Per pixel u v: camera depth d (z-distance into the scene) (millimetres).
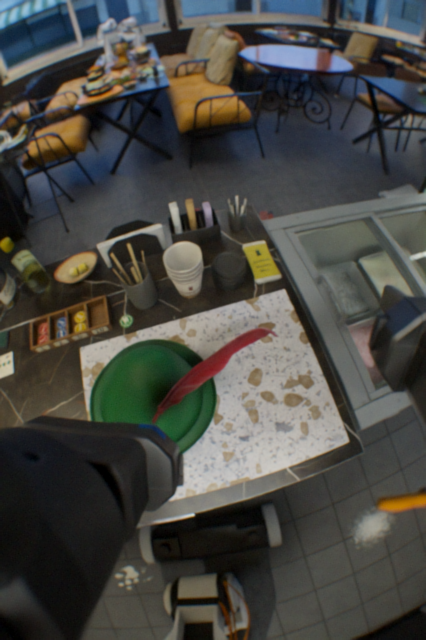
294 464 453
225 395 520
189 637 411
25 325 630
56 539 63
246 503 1172
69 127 2115
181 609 476
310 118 2707
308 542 1047
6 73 2725
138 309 622
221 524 988
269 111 2814
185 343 574
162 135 2671
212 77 2196
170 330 590
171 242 704
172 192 2177
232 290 625
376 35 3210
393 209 759
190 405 465
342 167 2224
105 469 122
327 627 799
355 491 1134
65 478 89
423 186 805
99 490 99
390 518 1035
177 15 2801
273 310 592
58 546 61
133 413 423
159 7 2639
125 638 834
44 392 549
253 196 2081
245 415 500
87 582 62
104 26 2163
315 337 559
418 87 1782
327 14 2946
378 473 1156
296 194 2067
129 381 418
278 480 443
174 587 559
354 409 505
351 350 563
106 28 2185
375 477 1149
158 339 572
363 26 3109
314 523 1089
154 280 654
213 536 961
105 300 609
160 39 3068
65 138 1960
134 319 612
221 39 1966
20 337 616
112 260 655
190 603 495
